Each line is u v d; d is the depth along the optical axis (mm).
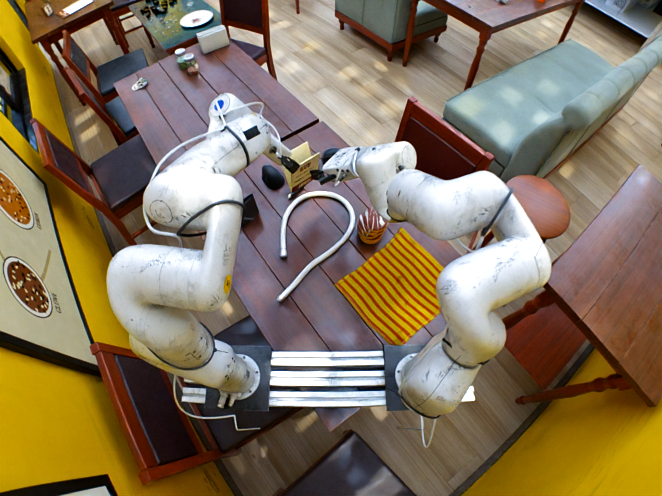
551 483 908
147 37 3251
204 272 436
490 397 1613
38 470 528
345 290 1100
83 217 1777
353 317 1060
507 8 2018
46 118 1986
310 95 2663
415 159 759
